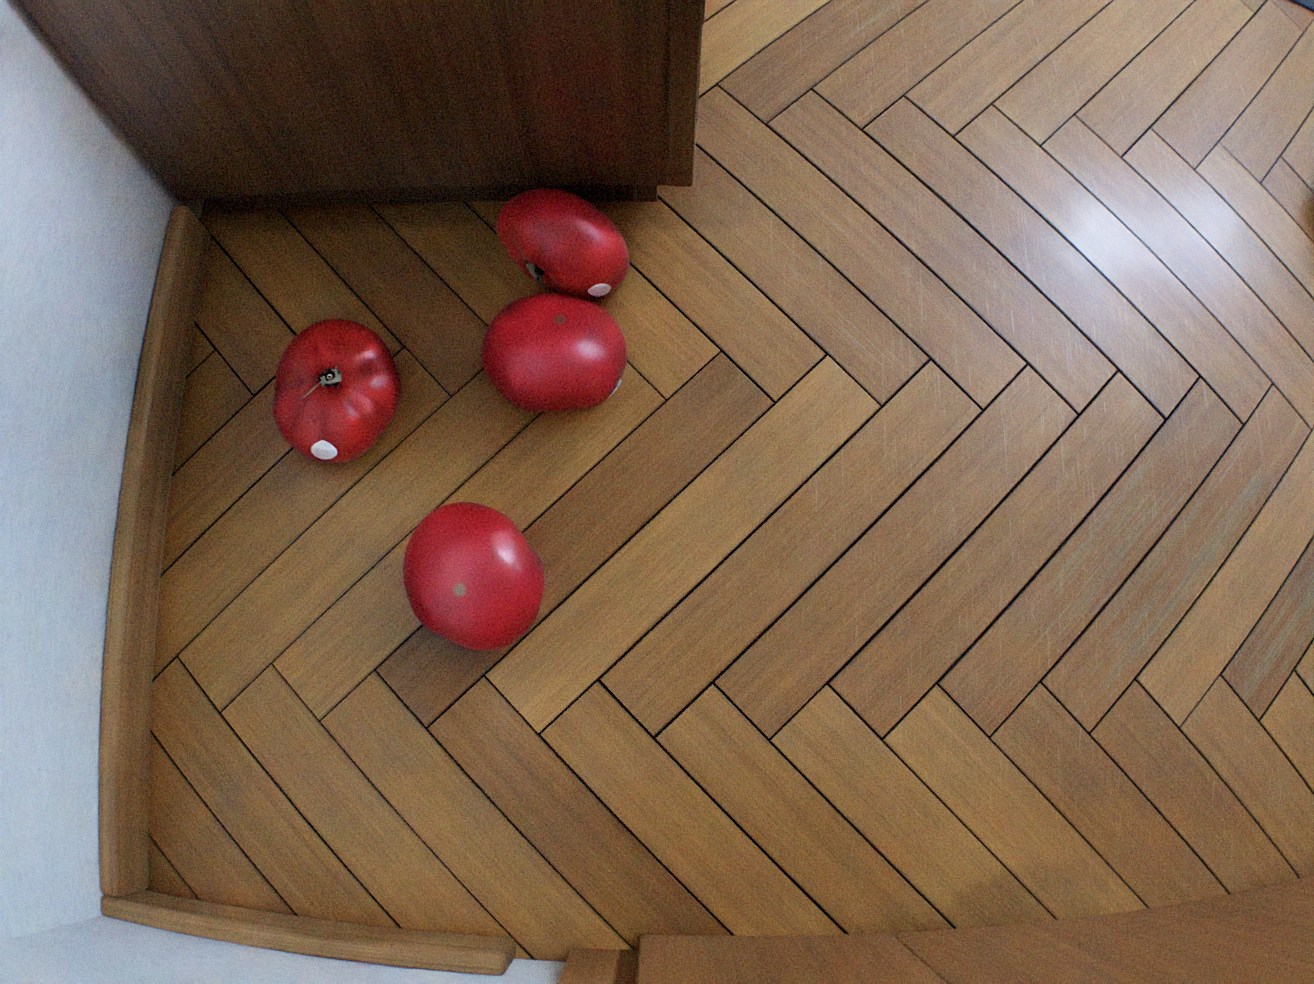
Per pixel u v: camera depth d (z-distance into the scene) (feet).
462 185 2.507
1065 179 2.725
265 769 2.390
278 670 2.445
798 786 2.369
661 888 2.319
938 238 2.680
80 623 2.158
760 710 2.411
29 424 1.924
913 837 2.336
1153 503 2.509
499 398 2.590
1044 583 2.467
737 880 2.321
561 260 2.380
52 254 1.957
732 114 2.772
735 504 2.522
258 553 2.508
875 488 2.527
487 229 2.698
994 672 2.420
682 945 2.139
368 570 2.499
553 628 2.460
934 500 2.519
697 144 2.753
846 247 2.674
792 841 2.340
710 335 2.621
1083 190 2.717
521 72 2.023
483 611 2.257
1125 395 2.576
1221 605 2.444
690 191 2.716
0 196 1.708
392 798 2.371
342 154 2.338
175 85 1.982
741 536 2.505
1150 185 2.728
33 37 1.693
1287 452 2.536
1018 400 2.575
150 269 2.453
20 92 1.700
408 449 2.563
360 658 2.447
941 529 2.502
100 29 1.726
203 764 2.389
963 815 2.344
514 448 2.560
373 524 2.522
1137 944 1.858
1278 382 2.584
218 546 2.513
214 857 2.335
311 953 2.102
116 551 2.312
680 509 2.521
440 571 2.259
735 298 2.643
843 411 2.572
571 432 2.568
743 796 2.366
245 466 2.559
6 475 1.839
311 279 2.674
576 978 1.987
